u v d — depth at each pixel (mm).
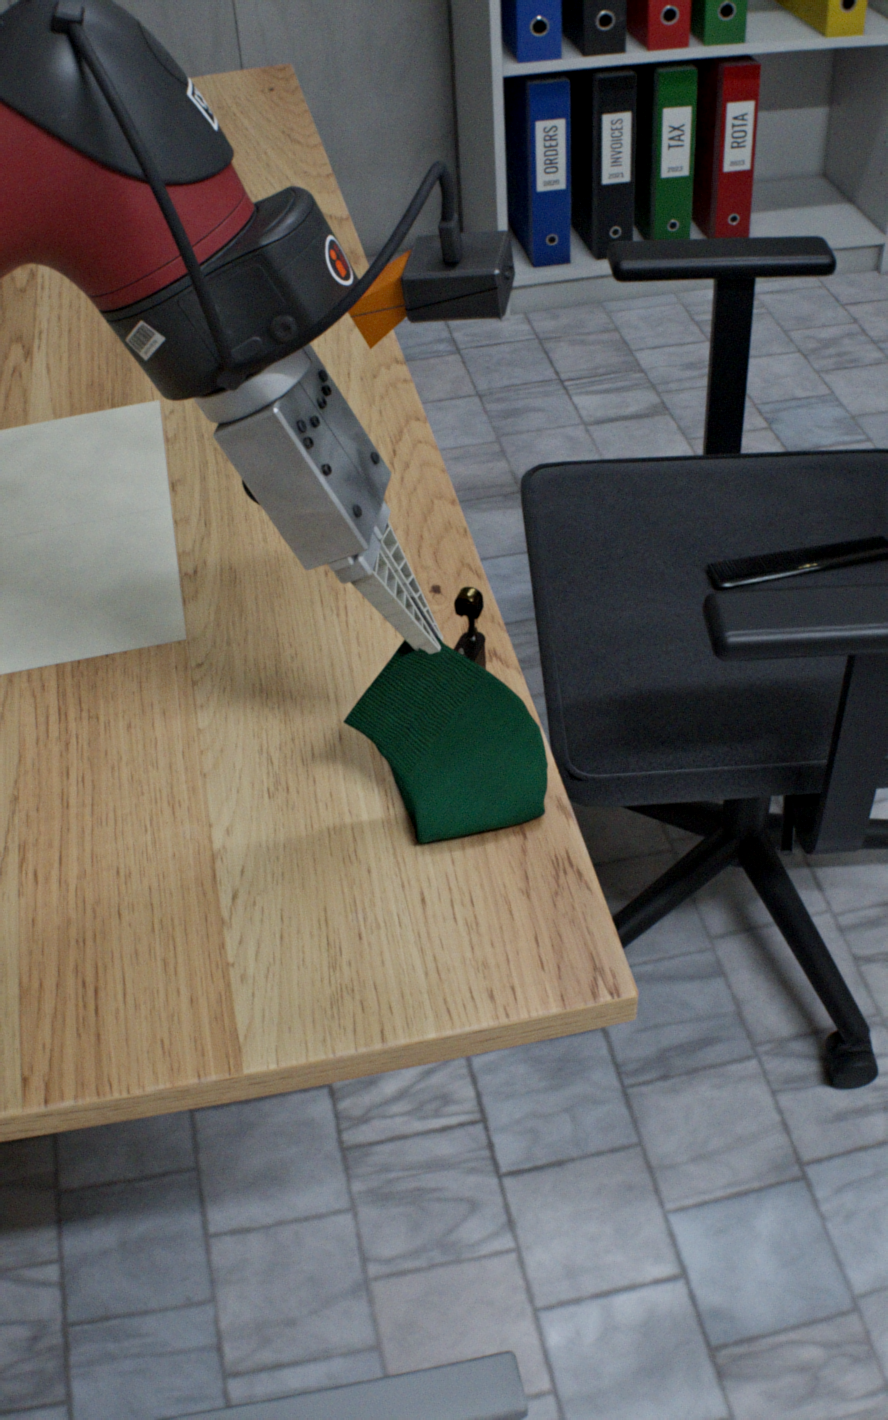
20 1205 1393
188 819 785
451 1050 686
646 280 1370
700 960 1572
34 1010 697
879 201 2629
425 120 2663
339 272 596
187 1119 1461
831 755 1081
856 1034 1401
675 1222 1347
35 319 1222
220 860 763
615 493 1427
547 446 2308
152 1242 1360
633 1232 1342
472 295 578
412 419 1061
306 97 2584
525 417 2374
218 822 782
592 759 1178
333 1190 1395
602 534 1381
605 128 2412
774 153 2796
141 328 590
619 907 1633
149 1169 1420
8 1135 666
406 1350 1269
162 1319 1300
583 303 2646
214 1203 1389
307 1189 1397
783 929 1484
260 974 708
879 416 2332
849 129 2681
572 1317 1283
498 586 2058
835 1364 1228
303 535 665
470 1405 1189
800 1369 1228
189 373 602
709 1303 1283
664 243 1384
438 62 2586
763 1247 1320
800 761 1168
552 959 704
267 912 736
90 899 748
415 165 2725
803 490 1416
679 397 2398
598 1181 1385
